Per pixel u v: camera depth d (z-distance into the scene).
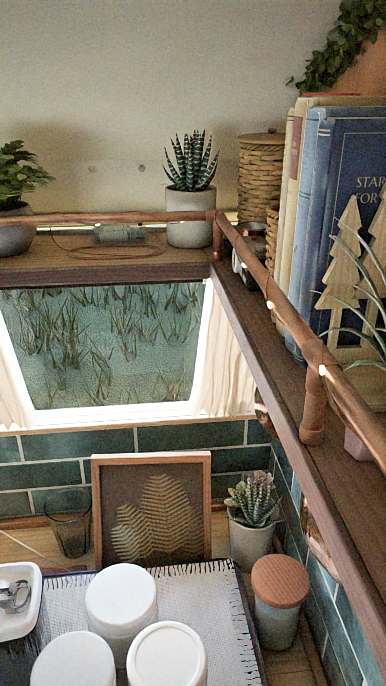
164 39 0.568
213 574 0.861
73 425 0.939
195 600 0.820
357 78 0.575
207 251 0.688
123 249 0.696
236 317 0.494
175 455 0.890
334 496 0.278
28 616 0.637
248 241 0.576
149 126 0.715
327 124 0.322
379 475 0.293
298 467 0.316
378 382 0.370
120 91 0.657
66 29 0.541
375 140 0.327
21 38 0.552
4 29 0.536
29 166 0.663
